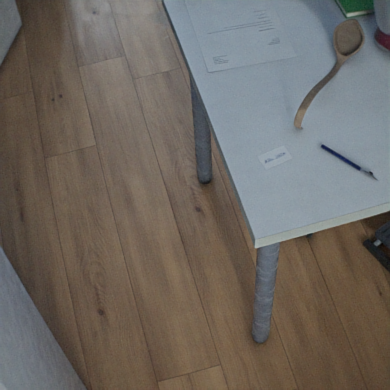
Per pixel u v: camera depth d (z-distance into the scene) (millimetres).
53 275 2112
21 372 960
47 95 2531
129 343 1976
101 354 1960
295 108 1474
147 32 2688
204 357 1941
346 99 1482
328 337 1951
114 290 2074
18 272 2123
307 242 2129
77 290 2079
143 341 1977
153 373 1921
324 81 1475
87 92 2526
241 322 1995
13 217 2238
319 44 1580
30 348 1088
